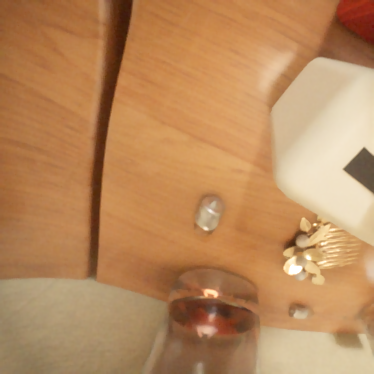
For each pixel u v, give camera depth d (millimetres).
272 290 209
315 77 77
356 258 191
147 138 121
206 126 121
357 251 186
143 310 213
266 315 243
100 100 109
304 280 203
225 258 179
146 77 103
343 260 191
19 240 157
